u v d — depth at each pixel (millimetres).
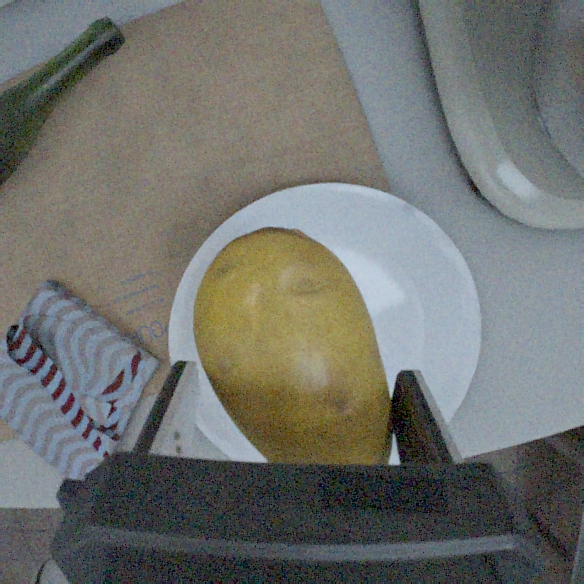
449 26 294
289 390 137
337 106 326
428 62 329
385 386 153
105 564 82
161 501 85
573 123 216
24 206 324
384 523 84
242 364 139
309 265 145
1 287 331
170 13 310
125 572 72
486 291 354
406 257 325
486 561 77
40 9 306
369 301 340
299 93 324
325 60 321
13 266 329
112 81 315
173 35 313
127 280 336
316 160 331
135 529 78
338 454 141
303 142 329
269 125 326
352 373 142
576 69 189
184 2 310
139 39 312
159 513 83
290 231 160
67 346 328
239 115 324
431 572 75
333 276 148
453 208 344
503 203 320
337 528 82
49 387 328
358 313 149
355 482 93
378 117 333
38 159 320
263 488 91
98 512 81
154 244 333
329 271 148
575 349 365
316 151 330
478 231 348
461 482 93
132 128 321
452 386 328
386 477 94
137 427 355
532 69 245
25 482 358
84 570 84
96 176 324
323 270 147
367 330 151
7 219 324
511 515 85
